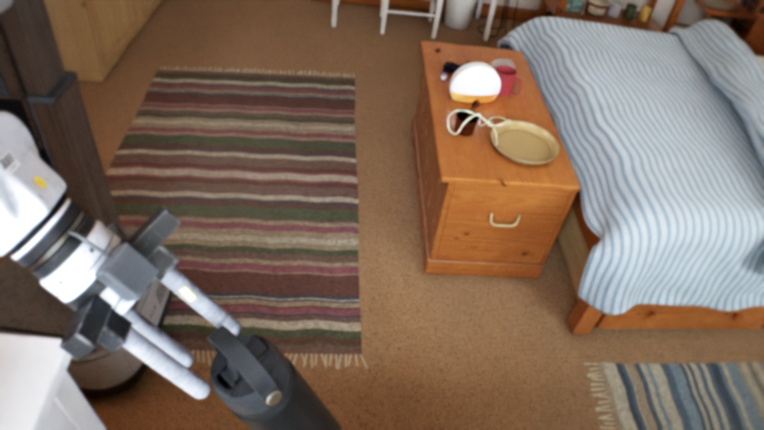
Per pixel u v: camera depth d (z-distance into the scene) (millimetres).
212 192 2221
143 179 2232
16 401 576
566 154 1869
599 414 1679
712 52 2310
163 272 447
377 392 1665
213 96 2732
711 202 1589
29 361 614
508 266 2020
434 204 1962
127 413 1507
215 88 2789
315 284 1940
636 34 2484
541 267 2031
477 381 1729
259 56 3084
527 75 2257
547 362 1807
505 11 3833
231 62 3006
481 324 1896
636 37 2462
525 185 1730
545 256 1999
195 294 465
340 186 2333
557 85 2196
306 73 2994
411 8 3806
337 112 2737
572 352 1846
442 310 1923
